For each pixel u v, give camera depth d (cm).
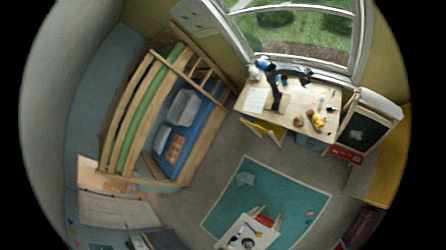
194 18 101.4
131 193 334.2
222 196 176.0
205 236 154.3
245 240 87.3
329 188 94.6
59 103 62.0
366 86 47.8
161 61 126.1
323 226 71.2
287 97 106.1
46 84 24.6
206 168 214.1
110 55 146.6
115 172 123.7
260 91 127.4
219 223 155.9
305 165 129.1
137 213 199.6
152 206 252.8
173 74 142.7
